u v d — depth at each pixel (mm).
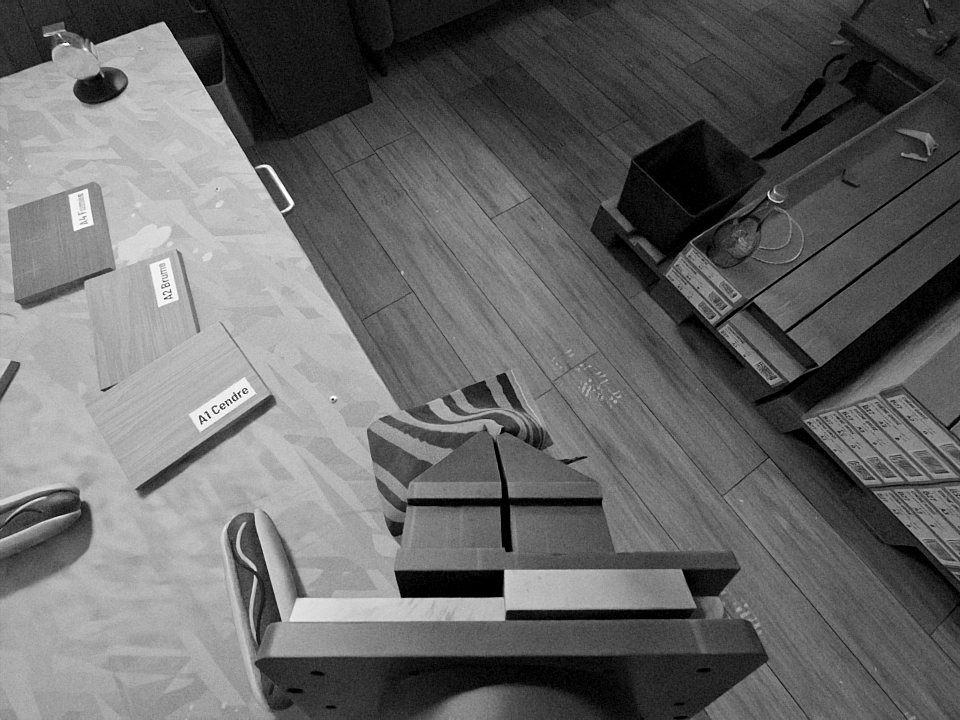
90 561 349
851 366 1162
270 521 344
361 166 1615
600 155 1644
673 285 1282
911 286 1059
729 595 1076
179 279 442
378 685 87
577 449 1214
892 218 1140
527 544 97
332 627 80
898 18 1601
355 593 342
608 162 1630
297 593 342
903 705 991
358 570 348
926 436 846
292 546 355
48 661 323
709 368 1310
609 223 1386
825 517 1148
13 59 1842
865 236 1116
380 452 346
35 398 402
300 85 1529
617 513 1149
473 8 1743
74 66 525
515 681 78
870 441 960
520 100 1758
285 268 459
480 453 146
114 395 385
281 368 415
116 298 433
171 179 505
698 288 1173
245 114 1607
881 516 1072
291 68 1467
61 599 339
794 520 1145
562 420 1246
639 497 1169
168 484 373
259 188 501
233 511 365
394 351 1326
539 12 1985
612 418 1249
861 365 1163
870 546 1121
